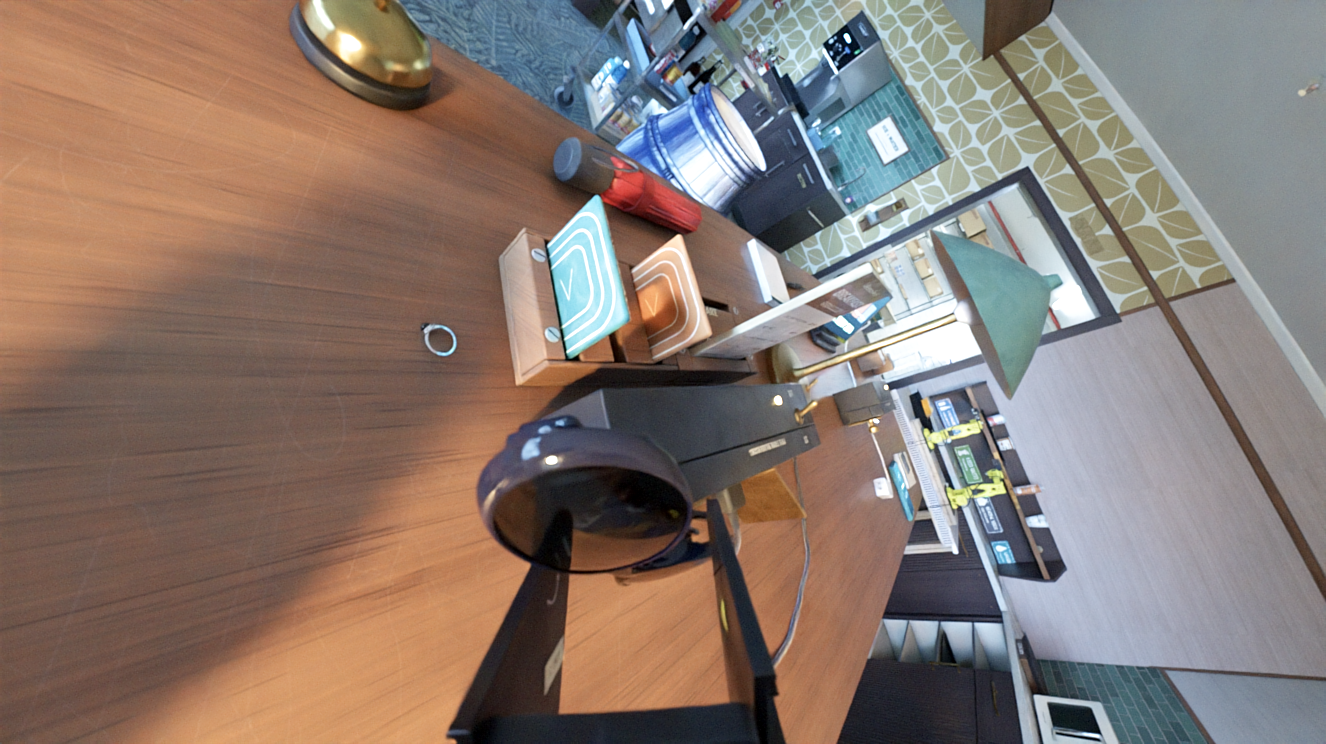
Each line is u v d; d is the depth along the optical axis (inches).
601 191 15.36
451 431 8.60
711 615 12.64
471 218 11.10
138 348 5.34
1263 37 52.28
